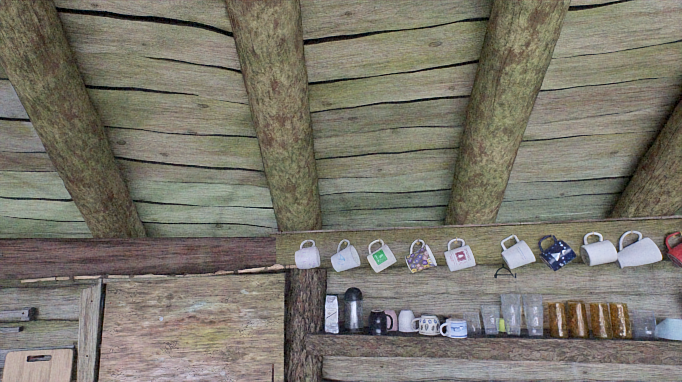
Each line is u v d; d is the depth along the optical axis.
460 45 1.171
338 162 1.602
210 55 1.202
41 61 1.003
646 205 1.477
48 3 0.956
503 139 1.200
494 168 1.296
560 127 1.396
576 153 1.490
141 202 1.715
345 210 1.869
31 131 1.357
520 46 0.970
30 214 1.700
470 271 1.674
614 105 1.308
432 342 1.446
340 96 1.341
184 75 1.249
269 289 1.516
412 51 1.195
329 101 1.359
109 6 1.063
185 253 1.528
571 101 1.306
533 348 1.387
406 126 1.428
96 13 1.095
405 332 1.554
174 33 1.138
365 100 1.346
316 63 1.245
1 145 1.390
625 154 1.479
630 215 1.555
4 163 1.460
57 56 1.026
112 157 1.381
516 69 1.016
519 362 1.581
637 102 1.294
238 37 1.005
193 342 1.436
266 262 1.589
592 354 1.351
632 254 1.338
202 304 1.463
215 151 1.521
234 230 1.958
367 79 1.281
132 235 1.654
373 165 1.605
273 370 1.433
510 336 1.445
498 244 1.481
